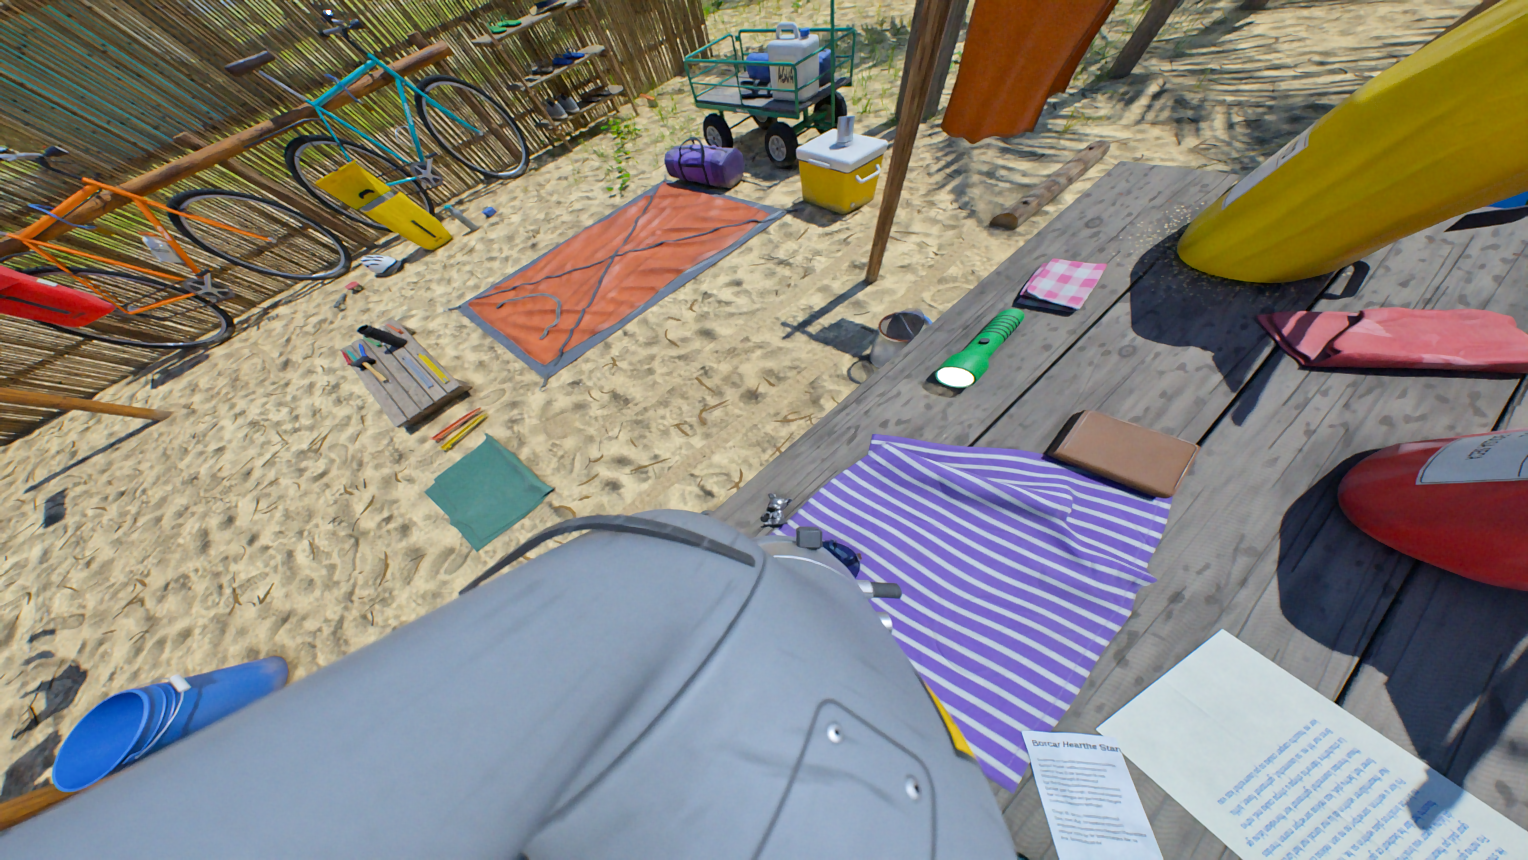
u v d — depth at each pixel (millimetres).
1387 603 260
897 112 2059
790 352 1392
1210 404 348
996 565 315
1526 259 360
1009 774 252
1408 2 1744
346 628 1168
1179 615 277
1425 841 209
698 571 62
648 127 2716
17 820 804
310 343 2095
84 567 1529
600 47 2483
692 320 1587
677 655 50
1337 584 269
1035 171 1646
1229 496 309
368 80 2008
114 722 946
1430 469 251
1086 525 317
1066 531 305
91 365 2175
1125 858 226
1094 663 272
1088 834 233
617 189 2316
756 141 2285
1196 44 1903
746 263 1707
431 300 2072
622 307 1678
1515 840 204
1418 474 255
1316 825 218
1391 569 268
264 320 2341
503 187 2673
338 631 1170
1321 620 262
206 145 1861
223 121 1888
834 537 352
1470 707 230
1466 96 240
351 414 1706
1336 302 374
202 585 1368
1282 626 264
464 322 1910
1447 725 228
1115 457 324
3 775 1141
